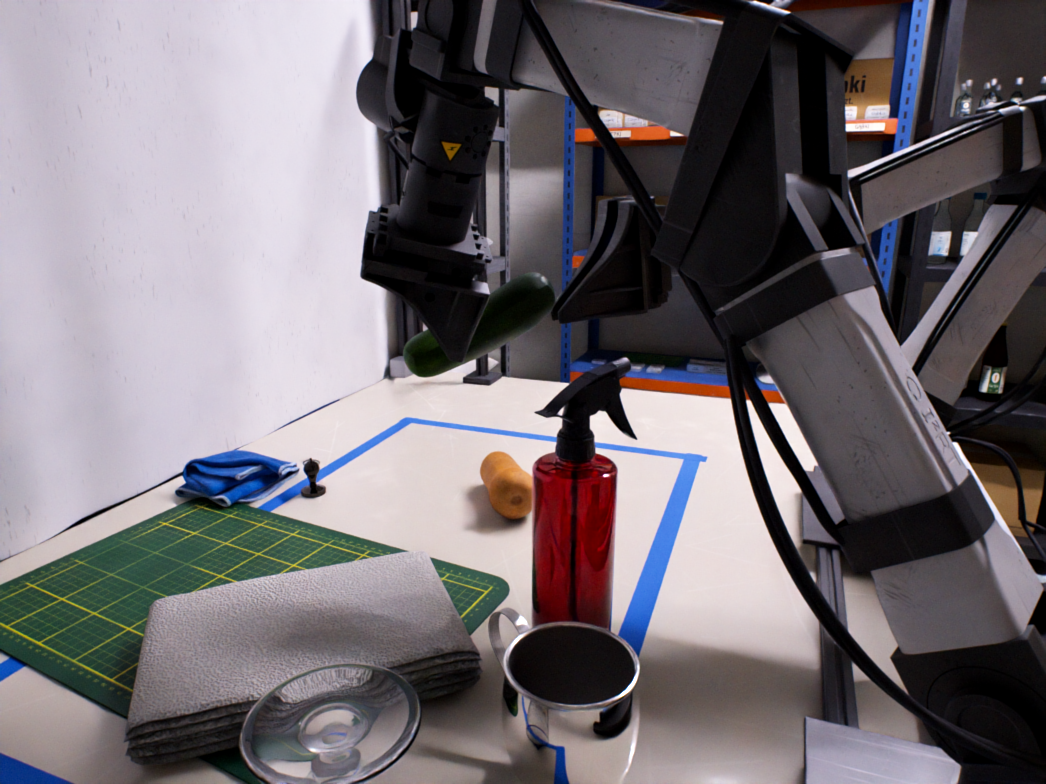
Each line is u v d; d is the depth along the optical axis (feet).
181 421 3.169
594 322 9.732
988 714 1.038
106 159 2.678
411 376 4.762
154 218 2.921
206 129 3.101
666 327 9.435
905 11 7.509
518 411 4.018
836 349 1.131
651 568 2.371
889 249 7.017
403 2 4.214
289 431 3.713
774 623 2.071
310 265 3.906
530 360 10.313
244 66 3.279
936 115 6.580
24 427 2.467
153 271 2.942
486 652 1.952
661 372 8.570
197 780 1.533
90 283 2.675
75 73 2.529
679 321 9.349
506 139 7.757
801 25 1.052
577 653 1.588
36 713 1.728
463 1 1.501
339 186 4.054
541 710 1.330
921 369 2.266
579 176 9.343
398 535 2.607
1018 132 2.081
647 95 1.272
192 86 3.013
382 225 1.805
